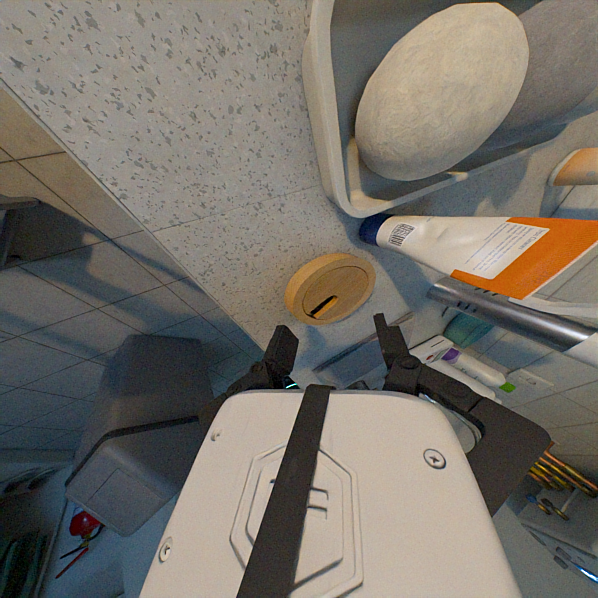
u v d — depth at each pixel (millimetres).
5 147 527
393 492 54
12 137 522
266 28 80
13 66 62
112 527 609
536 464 763
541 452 64
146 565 924
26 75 64
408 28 98
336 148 96
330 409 78
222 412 94
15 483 1176
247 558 52
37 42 61
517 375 655
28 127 524
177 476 587
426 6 92
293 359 153
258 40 81
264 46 83
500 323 269
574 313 218
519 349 604
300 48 88
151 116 81
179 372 943
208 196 107
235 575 50
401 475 56
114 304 902
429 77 72
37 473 1238
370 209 130
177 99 81
